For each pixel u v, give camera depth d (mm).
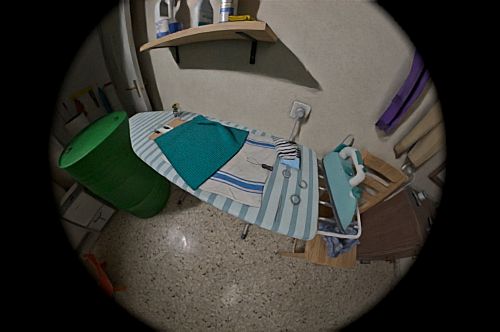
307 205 278
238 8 254
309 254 467
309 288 539
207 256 720
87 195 431
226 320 349
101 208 560
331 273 606
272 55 364
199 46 411
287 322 332
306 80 382
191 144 392
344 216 232
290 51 329
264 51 362
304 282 585
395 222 331
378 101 283
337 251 387
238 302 473
